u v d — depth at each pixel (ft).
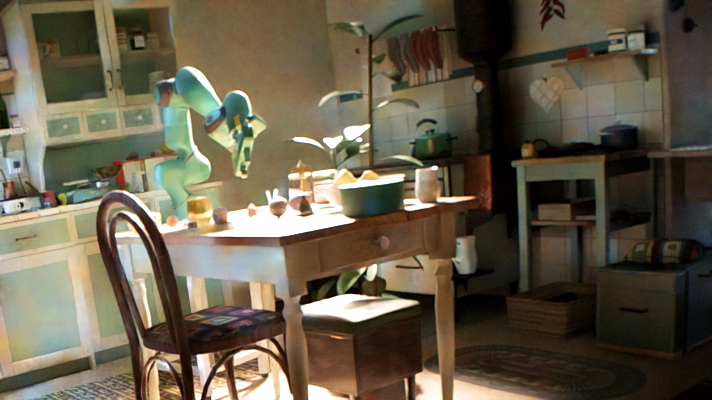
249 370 11.050
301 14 15.082
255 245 5.770
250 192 15.386
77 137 12.484
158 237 6.212
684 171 9.850
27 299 11.904
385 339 7.499
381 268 12.949
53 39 12.384
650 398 7.448
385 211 5.980
